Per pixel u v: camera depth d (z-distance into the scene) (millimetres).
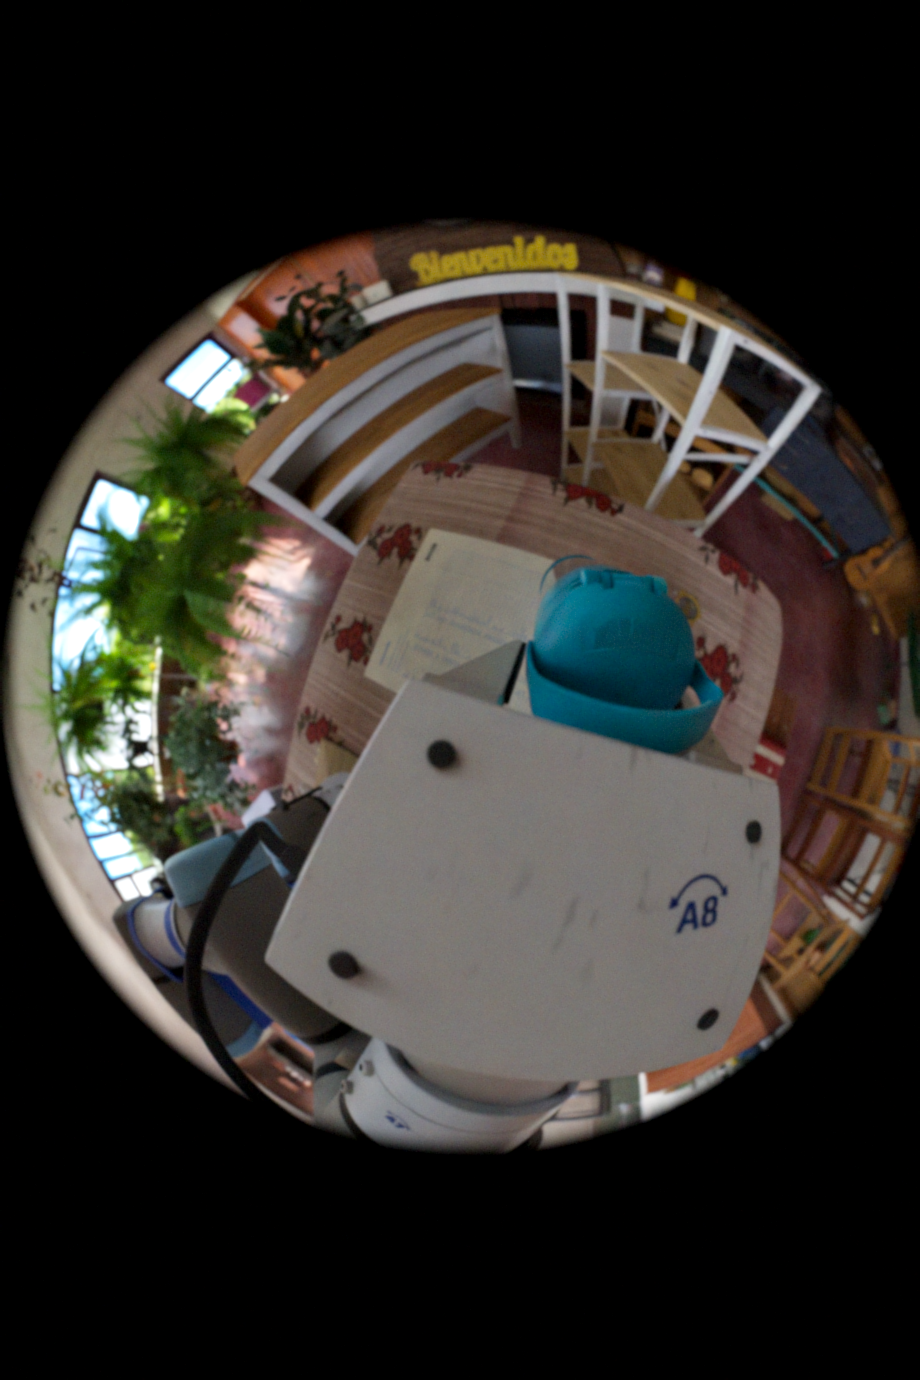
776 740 427
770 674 249
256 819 235
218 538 641
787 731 426
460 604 392
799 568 639
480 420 934
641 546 321
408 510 425
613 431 672
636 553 324
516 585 371
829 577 510
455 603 395
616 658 73
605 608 71
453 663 392
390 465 1039
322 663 458
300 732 472
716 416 169
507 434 1156
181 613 619
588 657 77
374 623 432
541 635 89
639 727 54
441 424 964
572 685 84
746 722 265
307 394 428
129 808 699
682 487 509
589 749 50
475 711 57
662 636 67
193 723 1019
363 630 437
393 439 717
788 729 425
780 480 507
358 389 442
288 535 1596
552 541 359
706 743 70
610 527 334
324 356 588
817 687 618
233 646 1742
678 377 177
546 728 54
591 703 58
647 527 315
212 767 941
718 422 171
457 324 310
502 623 375
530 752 51
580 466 947
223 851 64
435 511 411
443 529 405
